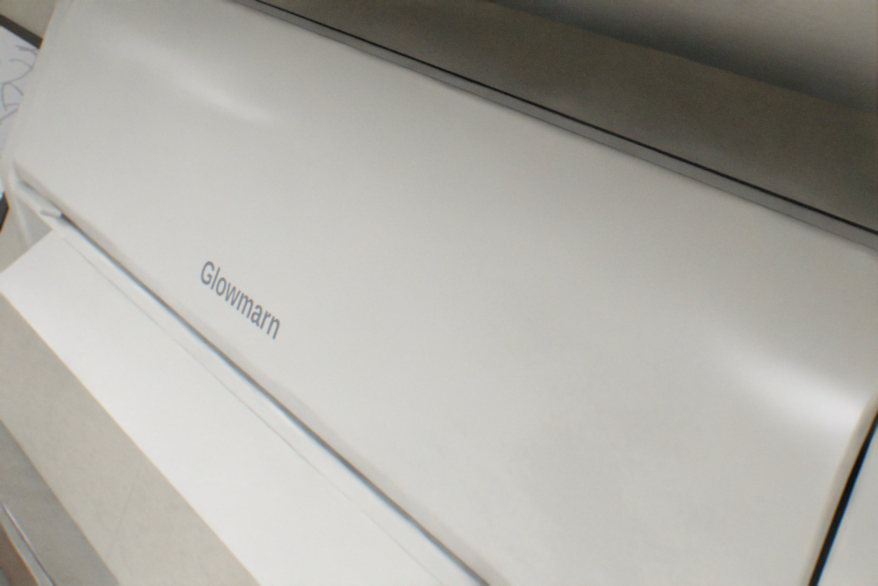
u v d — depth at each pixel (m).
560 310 0.486
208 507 0.637
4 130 2.433
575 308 0.481
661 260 0.465
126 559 1.054
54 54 0.903
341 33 0.769
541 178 0.526
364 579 0.564
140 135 0.775
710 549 0.411
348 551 0.580
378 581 0.560
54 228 0.856
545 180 0.524
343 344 0.578
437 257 0.545
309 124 0.650
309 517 0.605
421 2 0.955
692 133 0.732
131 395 0.732
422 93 0.608
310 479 0.624
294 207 0.634
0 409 1.301
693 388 0.432
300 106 0.663
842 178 0.652
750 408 0.414
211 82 0.733
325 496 0.612
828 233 0.433
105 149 0.806
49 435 1.209
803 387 0.404
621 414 0.451
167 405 0.712
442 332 0.531
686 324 0.444
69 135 0.851
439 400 0.522
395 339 0.552
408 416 0.534
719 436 0.419
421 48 0.941
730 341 0.429
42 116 0.892
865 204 0.639
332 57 0.672
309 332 0.599
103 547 1.085
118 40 0.837
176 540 1.008
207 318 0.668
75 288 0.845
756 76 0.684
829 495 0.386
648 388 0.445
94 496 1.118
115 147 0.796
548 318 0.489
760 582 0.395
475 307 0.520
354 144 0.617
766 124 0.696
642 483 0.437
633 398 0.449
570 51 0.824
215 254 0.678
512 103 0.631
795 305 0.421
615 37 0.785
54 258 0.886
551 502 0.465
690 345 0.439
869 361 0.394
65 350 0.794
